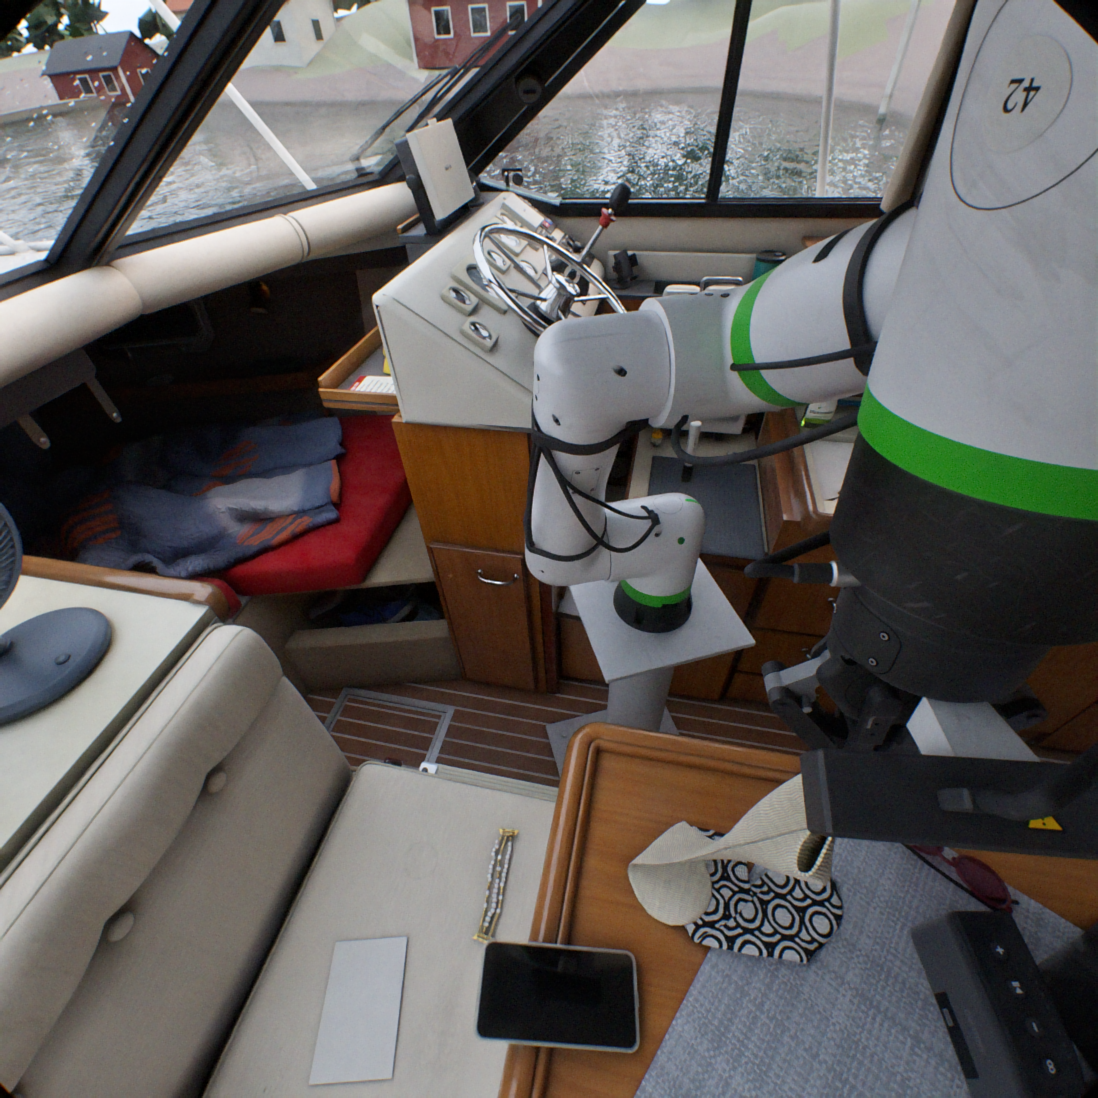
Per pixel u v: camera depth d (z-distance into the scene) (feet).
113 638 2.183
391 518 5.357
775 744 5.408
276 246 3.821
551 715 5.746
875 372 0.575
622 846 1.999
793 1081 1.531
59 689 1.961
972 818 0.590
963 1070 1.499
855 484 0.636
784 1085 1.526
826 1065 1.552
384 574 5.062
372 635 5.540
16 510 4.631
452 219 4.226
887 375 0.545
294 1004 2.354
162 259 3.320
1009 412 0.444
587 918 1.839
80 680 2.041
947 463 0.500
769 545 4.385
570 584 2.907
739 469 5.187
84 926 1.652
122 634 2.196
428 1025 2.285
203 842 2.123
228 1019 2.400
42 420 5.636
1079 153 0.352
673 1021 1.632
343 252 4.580
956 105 0.435
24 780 1.763
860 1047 1.577
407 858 2.760
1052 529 0.476
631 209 4.921
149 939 1.937
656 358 1.588
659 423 1.776
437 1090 2.137
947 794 0.582
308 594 5.810
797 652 4.986
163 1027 1.989
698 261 5.058
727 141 4.383
